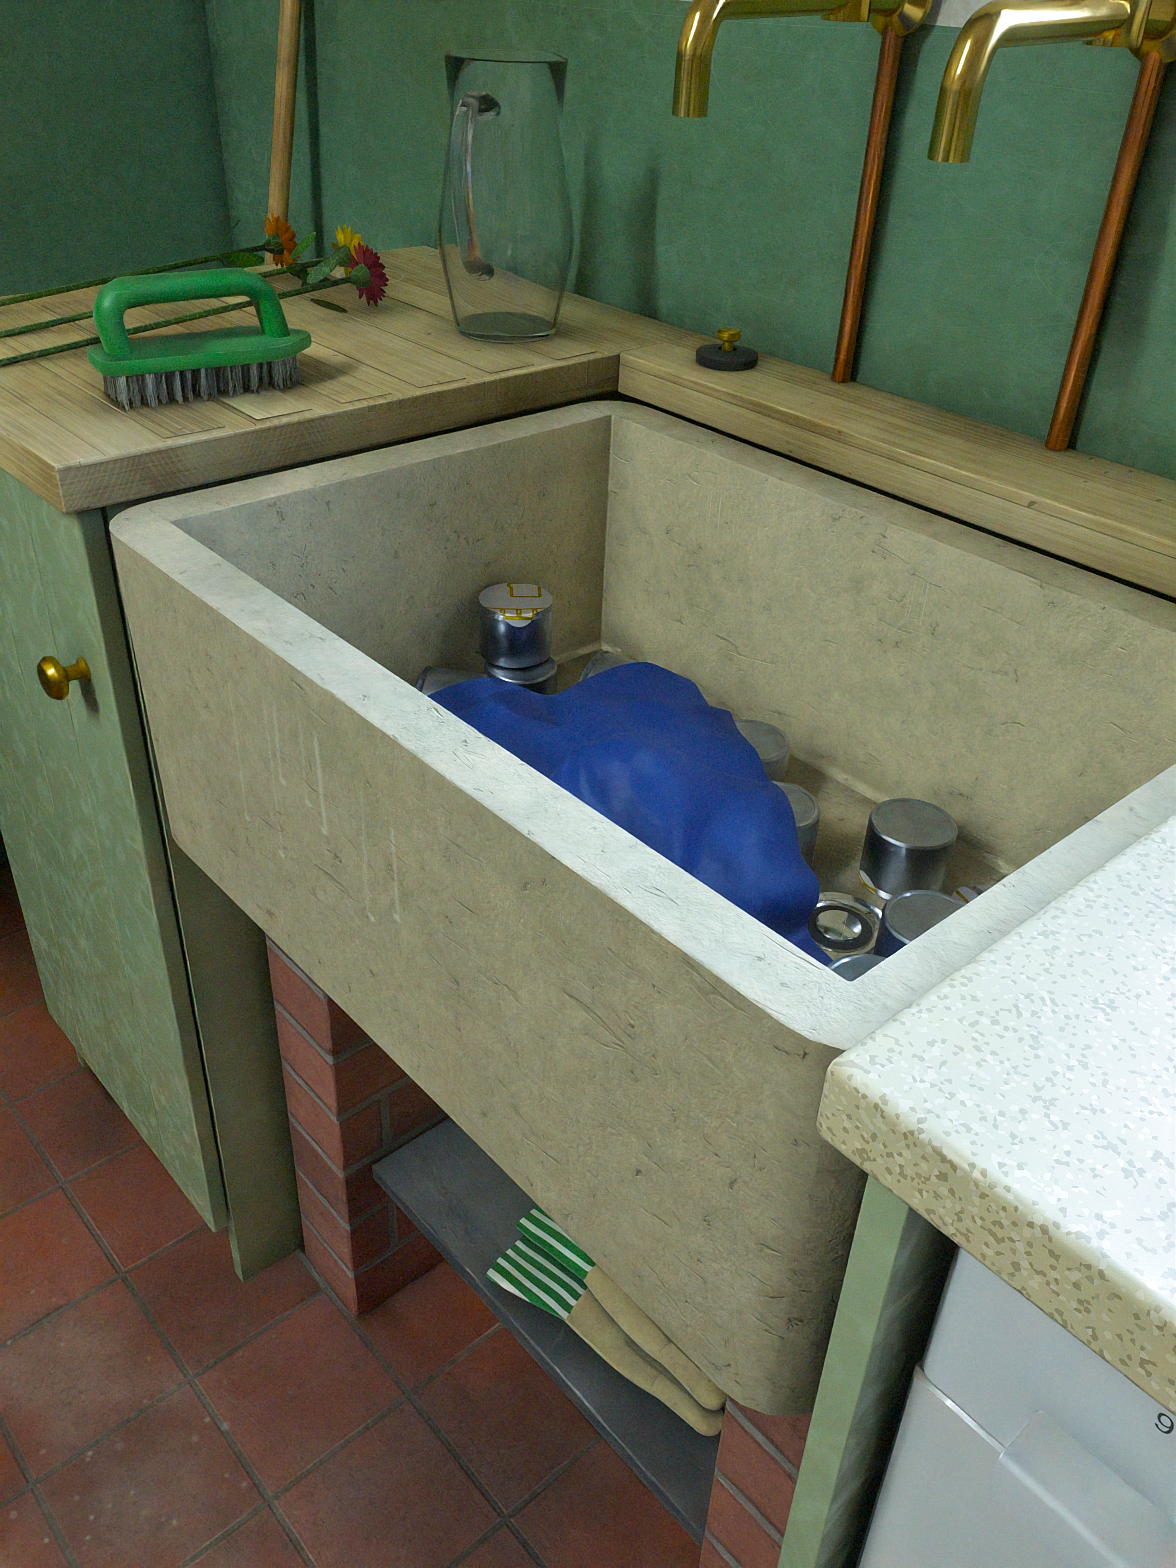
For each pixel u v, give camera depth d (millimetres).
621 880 550
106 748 1003
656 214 1162
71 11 1503
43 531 933
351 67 1420
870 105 969
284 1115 1281
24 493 935
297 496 910
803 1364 590
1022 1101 407
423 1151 1232
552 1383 1276
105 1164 1475
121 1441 1214
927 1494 541
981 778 918
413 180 1407
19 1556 1130
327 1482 1189
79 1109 1540
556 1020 617
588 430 1069
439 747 633
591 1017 590
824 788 1006
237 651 748
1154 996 450
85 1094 1560
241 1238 1321
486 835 603
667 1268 622
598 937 560
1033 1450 451
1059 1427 458
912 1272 479
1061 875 567
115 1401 1246
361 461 960
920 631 916
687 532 1060
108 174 1604
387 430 984
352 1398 1256
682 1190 584
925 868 872
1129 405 899
